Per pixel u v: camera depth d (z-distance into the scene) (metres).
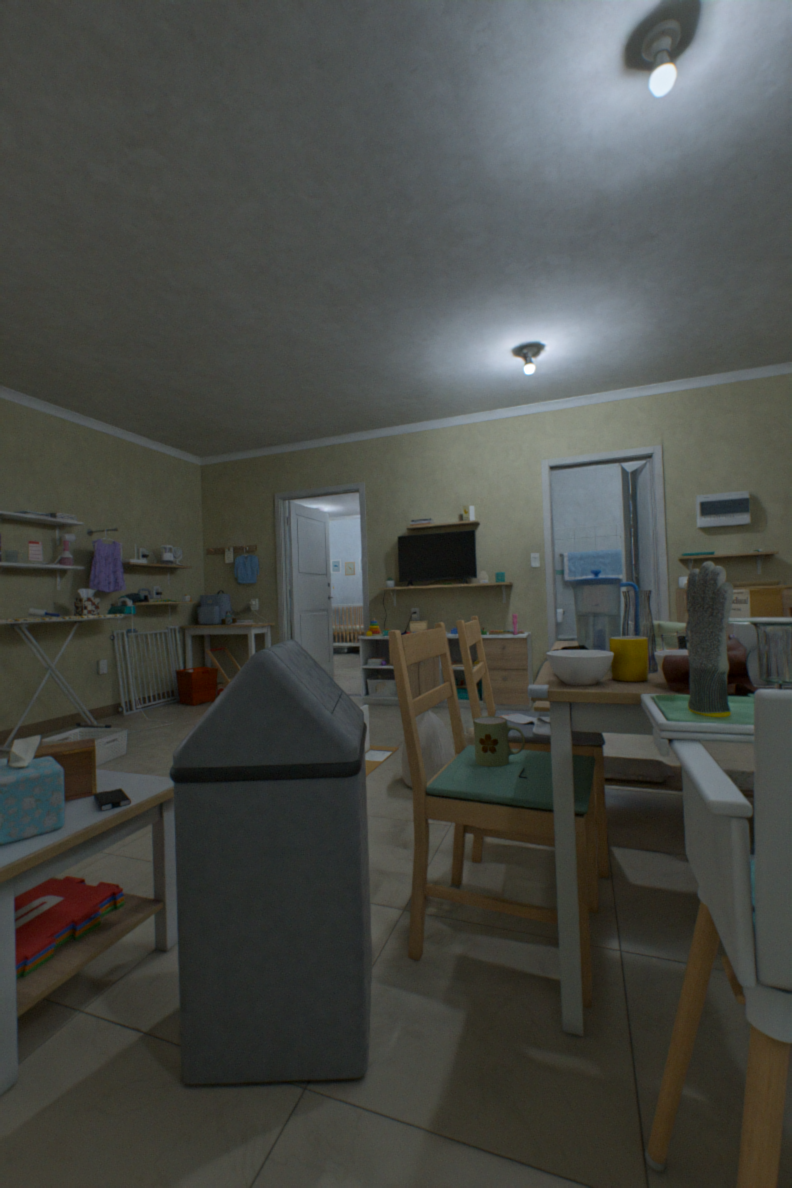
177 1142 0.901
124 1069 1.048
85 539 4.385
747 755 2.872
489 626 4.625
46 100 1.660
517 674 4.147
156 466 5.163
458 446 4.730
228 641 5.628
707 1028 1.097
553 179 2.048
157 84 1.622
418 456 4.866
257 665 1.007
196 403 4.172
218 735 1.005
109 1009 1.207
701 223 2.323
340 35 1.500
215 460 5.677
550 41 1.536
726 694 0.803
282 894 1.000
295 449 5.327
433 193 2.097
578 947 1.086
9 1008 1.016
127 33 1.475
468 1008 1.173
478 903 1.273
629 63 1.609
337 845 1.001
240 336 3.158
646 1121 0.909
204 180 1.993
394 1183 0.826
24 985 1.102
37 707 3.943
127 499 4.812
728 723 0.725
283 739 1.005
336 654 9.225
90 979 1.307
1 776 1.101
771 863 0.488
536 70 1.620
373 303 2.858
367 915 1.170
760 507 3.904
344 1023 0.995
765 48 1.578
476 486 4.670
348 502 8.556
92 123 1.744
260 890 1.000
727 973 0.786
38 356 3.316
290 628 5.488
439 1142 0.886
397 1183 0.826
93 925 1.287
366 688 4.727
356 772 1.008
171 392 3.942
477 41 1.529
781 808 0.479
